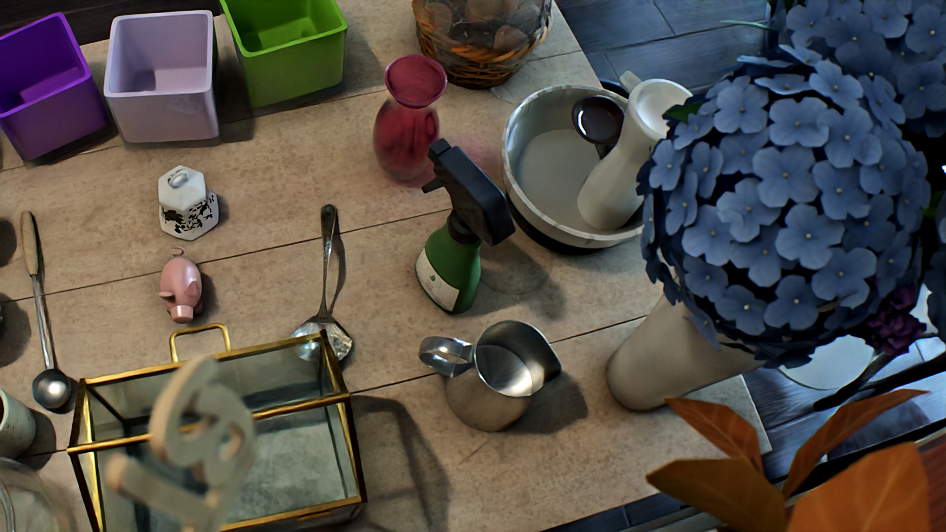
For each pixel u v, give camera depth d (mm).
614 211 709
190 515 149
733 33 1808
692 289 348
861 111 283
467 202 602
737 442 255
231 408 162
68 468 716
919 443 569
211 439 155
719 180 342
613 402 688
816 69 304
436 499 664
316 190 849
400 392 722
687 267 344
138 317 793
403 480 677
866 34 319
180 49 913
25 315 806
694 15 1851
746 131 321
